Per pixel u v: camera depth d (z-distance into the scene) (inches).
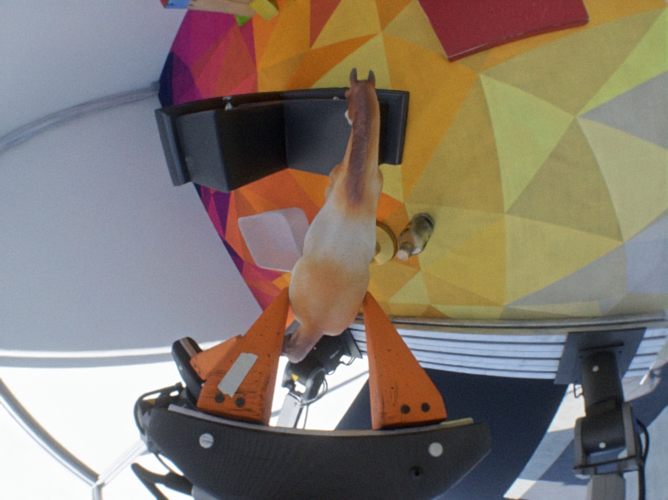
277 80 13.77
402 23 8.16
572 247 8.90
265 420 3.43
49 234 14.28
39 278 13.11
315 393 19.42
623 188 5.91
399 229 15.02
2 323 8.66
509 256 11.49
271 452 2.51
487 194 10.71
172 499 21.30
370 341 5.00
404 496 2.06
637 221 5.87
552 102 6.55
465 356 15.08
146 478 2.06
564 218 8.64
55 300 14.43
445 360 16.43
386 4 7.84
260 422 3.29
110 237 20.20
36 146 11.90
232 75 15.45
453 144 10.46
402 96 9.96
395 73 9.97
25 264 11.79
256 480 2.14
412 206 13.67
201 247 29.35
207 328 28.80
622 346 6.92
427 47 8.36
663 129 3.24
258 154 9.67
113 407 17.22
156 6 10.67
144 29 12.43
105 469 13.41
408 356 4.48
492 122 8.77
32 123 10.43
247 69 14.42
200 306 28.47
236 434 2.64
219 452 2.36
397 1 7.50
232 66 14.93
